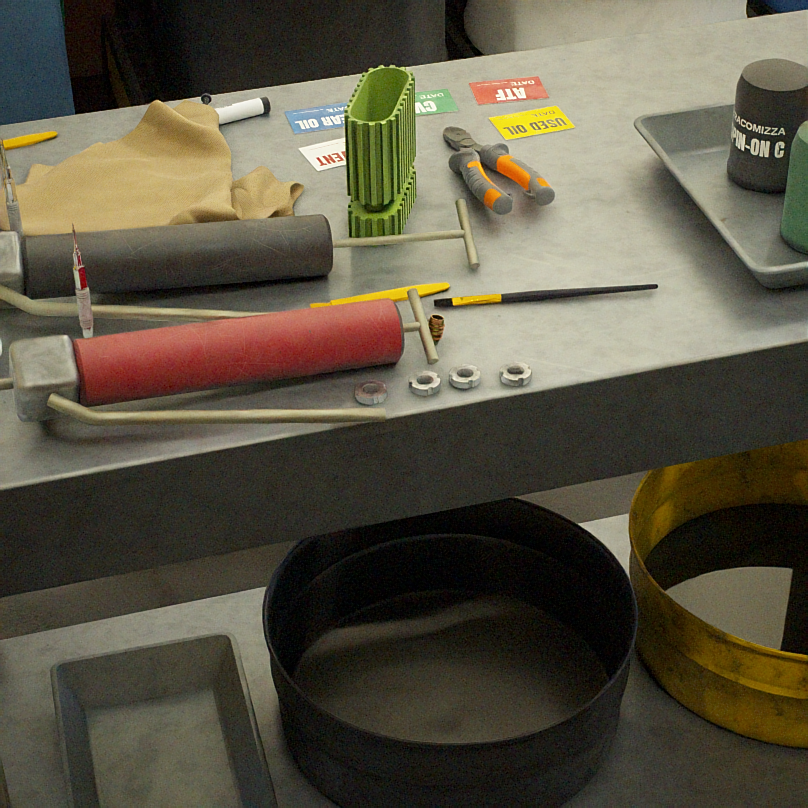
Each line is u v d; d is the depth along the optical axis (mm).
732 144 1771
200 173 1815
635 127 1807
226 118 1897
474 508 2248
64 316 1580
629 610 2079
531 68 1996
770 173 1754
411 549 2281
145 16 3827
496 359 1564
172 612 2309
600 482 2812
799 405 1625
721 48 2027
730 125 1842
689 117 1830
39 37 3137
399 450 1528
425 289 1645
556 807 2036
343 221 1748
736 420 1615
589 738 1999
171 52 3432
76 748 2083
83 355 1460
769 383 1600
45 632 2283
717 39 2045
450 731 2134
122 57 3663
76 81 3911
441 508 1579
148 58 3658
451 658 2229
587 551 2180
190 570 2666
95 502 1472
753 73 1725
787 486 2380
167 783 2080
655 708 2165
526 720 2146
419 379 1534
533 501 2778
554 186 1794
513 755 1939
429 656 2232
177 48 3405
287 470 1508
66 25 3852
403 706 2167
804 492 2381
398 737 1920
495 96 1943
